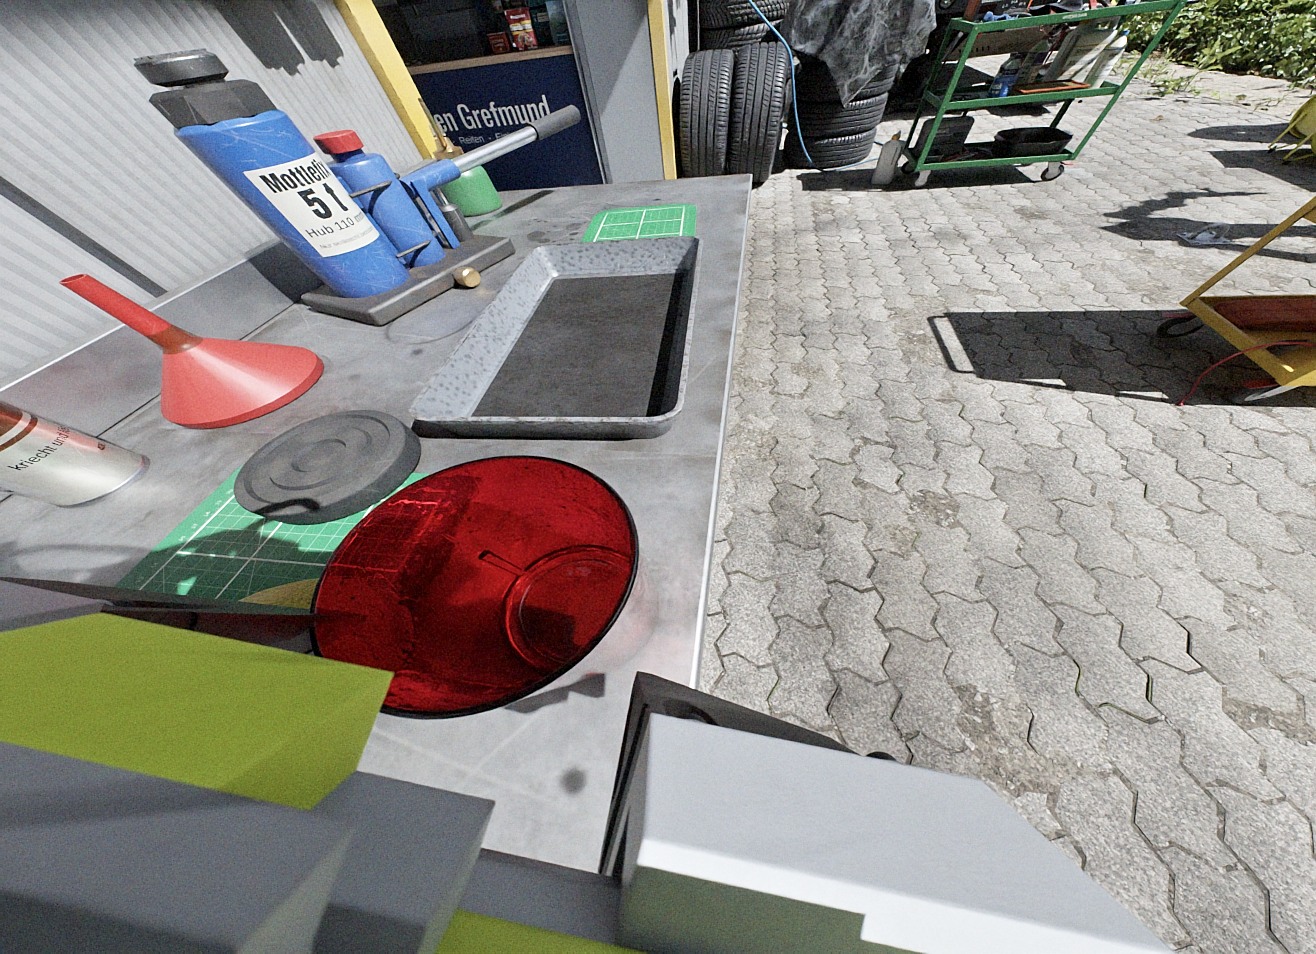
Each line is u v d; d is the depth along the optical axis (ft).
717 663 2.852
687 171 8.779
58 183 1.041
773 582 3.195
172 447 0.993
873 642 2.837
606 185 2.065
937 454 3.854
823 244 7.050
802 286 6.176
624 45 6.862
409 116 1.996
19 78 0.975
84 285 0.819
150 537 0.807
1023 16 6.301
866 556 3.261
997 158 7.872
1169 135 8.855
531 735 0.519
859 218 7.621
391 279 1.309
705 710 0.229
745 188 1.819
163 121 1.213
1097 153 8.583
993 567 3.094
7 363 0.993
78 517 0.865
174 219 1.255
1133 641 2.684
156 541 0.799
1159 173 7.589
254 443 0.971
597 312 1.201
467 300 1.361
